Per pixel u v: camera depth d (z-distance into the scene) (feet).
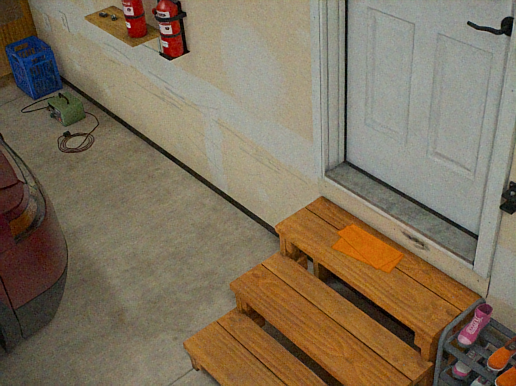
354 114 10.183
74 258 12.838
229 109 12.217
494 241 8.594
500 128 7.703
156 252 12.820
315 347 9.523
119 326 11.503
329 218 10.706
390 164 10.065
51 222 10.106
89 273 12.509
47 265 10.094
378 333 9.642
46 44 17.189
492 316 9.361
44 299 10.321
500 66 7.861
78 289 12.219
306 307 10.088
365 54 9.446
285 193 12.035
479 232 8.699
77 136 15.982
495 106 8.164
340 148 10.610
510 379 7.972
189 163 14.425
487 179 8.767
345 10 9.319
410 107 9.240
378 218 10.264
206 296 11.895
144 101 14.756
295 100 10.599
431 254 9.702
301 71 10.167
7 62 17.691
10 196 9.436
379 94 9.592
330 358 9.365
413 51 8.760
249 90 11.455
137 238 13.151
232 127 12.416
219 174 13.613
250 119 11.832
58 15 16.268
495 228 8.443
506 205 7.996
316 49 9.508
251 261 12.479
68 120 16.267
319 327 9.787
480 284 9.205
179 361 10.873
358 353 9.399
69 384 10.672
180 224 13.381
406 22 8.674
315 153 10.619
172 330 11.365
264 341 10.373
